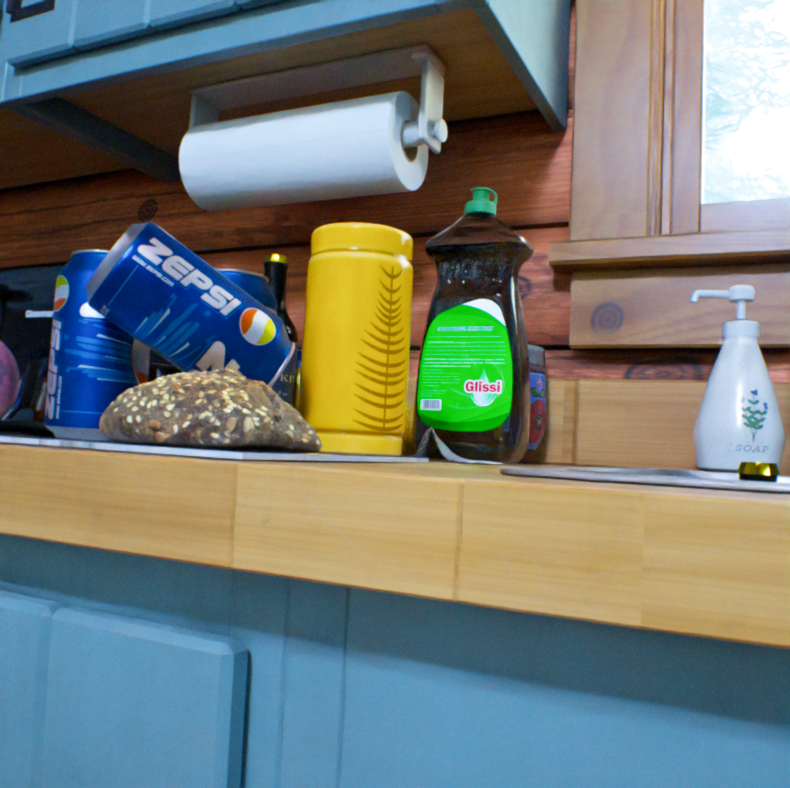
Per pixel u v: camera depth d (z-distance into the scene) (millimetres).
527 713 308
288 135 847
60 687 389
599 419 876
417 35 800
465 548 277
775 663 272
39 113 966
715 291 739
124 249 433
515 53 764
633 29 898
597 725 296
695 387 835
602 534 257
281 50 846
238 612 371
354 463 436
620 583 254
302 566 306
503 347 727
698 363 873
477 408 733
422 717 327
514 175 969
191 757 350
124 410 404
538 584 265
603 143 902
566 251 880
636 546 252
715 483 318
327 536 302
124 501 349
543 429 854
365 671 340
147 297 438
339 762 342
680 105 936
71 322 483
